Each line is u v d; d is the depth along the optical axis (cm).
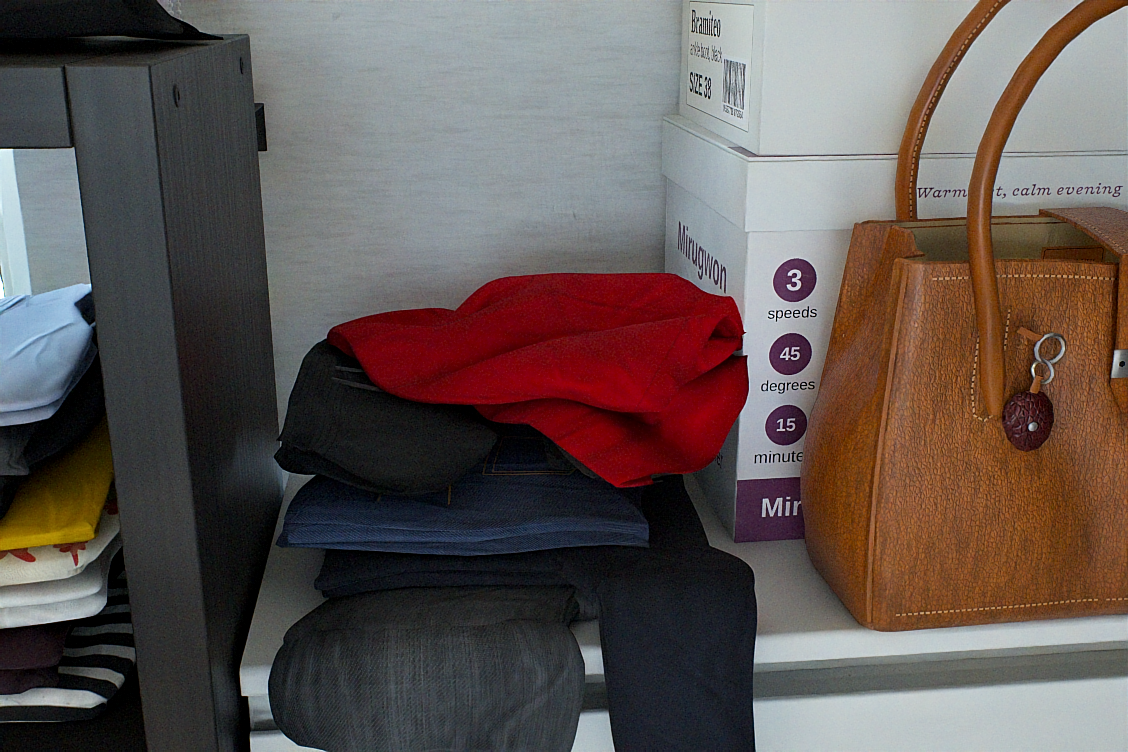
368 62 101.3
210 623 65.0
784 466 84.7
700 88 93.9
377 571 73.6
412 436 76.5
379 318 90.0
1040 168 80.1
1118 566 73.9
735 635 70.5
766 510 85.6
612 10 102.3
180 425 60.3
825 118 77.5
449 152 104.3
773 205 78.5
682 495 83.7
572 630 74.4
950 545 71.7
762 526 85.9
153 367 59.3
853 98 77.3
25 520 66.8
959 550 71.8
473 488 78.7
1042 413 70.5
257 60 100.2
